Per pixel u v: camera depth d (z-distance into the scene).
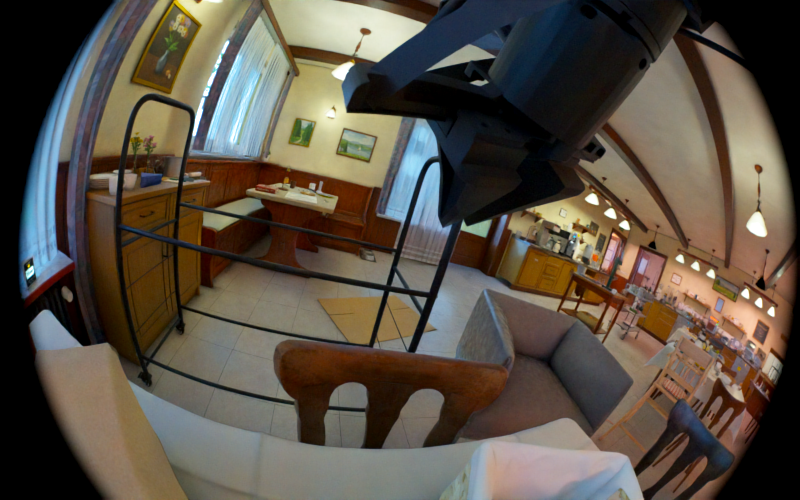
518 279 4.393
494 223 4.928
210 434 0.201
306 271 0.700
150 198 0.711
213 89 1.206
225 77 1.260
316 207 2.111
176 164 1.083
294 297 2.033
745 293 1.452
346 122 3.500
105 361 0.078
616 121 1.866
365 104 0.075
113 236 0.493
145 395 0.176
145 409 0.157
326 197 2.842
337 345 0.428
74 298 0.362
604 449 1.012
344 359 0.421
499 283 4.637
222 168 2.084
